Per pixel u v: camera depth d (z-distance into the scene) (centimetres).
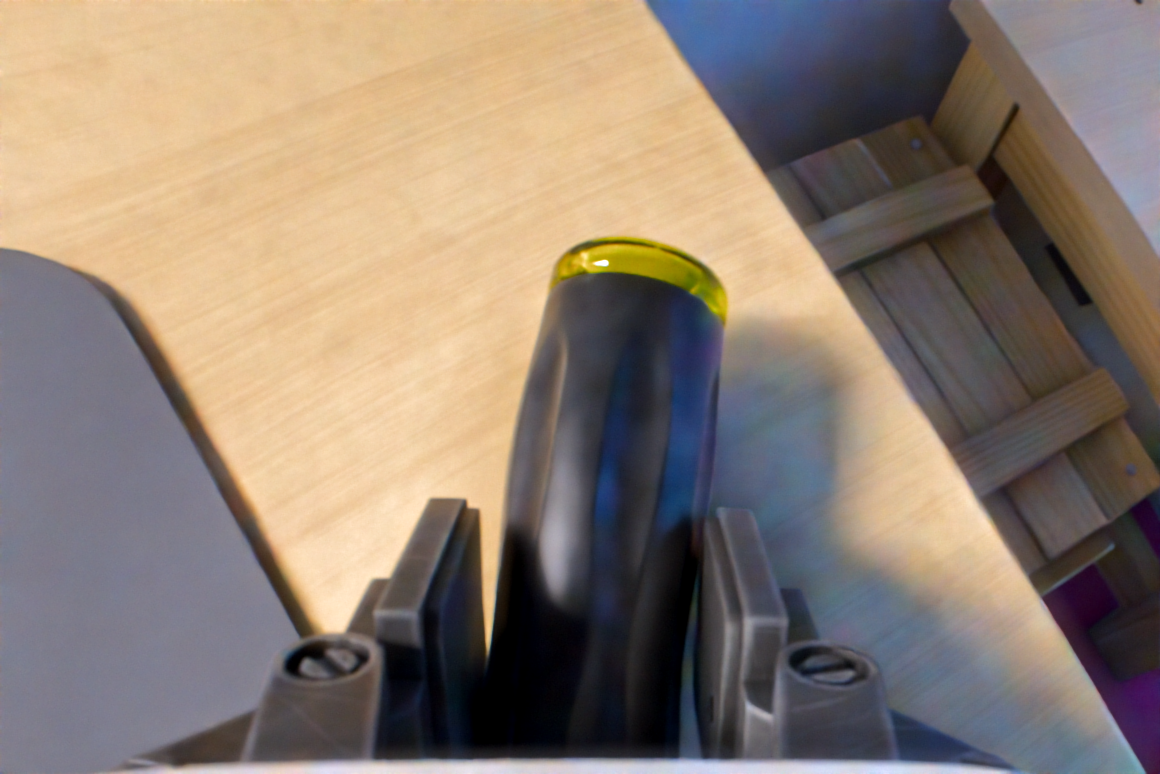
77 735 12.4
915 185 74.0
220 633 13.2
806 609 13.1
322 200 14.5
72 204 13.2
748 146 75.6
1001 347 77.0
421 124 15.1
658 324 12.9
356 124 14.8
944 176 75.0
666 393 12.9
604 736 12.5
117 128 13.5
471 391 15.1
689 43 59.0
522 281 15.5
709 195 16.8
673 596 13.3
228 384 13.8
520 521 12.8
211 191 13.9
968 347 76.0
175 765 7.7
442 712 10.5
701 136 16.9
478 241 15.3
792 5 61.3
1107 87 67.0
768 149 77.8
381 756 8.5
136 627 12.8
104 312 13.0
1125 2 68.8
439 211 15.1
